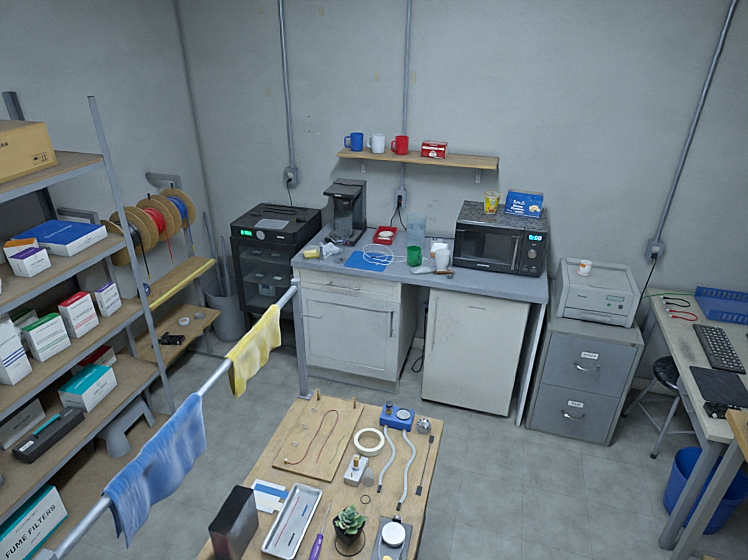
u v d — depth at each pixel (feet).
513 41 7.844
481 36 7.947
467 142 8.806
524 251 8.033
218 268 11.484
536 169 8.666
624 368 7.888
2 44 6.296
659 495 7.830
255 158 10.272
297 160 9.999
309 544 4.182
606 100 7.840
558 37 7.634
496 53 7.997
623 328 7.988
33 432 6.466
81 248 6.547
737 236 8.197
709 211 8.147
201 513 7.514
